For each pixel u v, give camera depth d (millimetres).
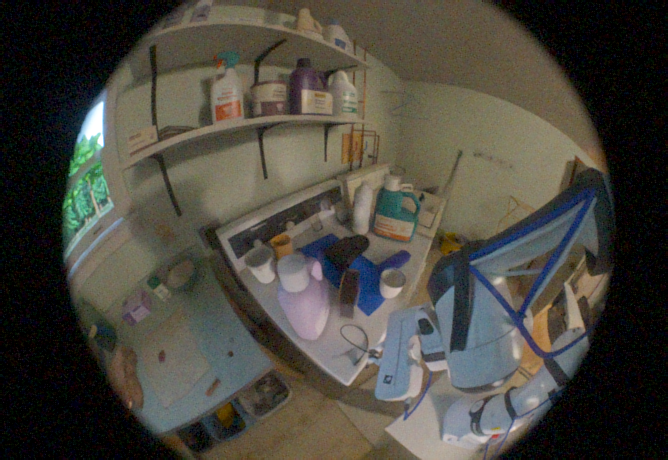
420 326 211
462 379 84
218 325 375
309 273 302
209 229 606
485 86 724
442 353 166
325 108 597
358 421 582
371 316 446
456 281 127
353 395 755
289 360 967
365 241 722
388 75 1149
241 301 899
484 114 1026
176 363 219
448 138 1469
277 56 415
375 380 842
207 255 634
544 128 518
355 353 354
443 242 1934
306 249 684
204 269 555
